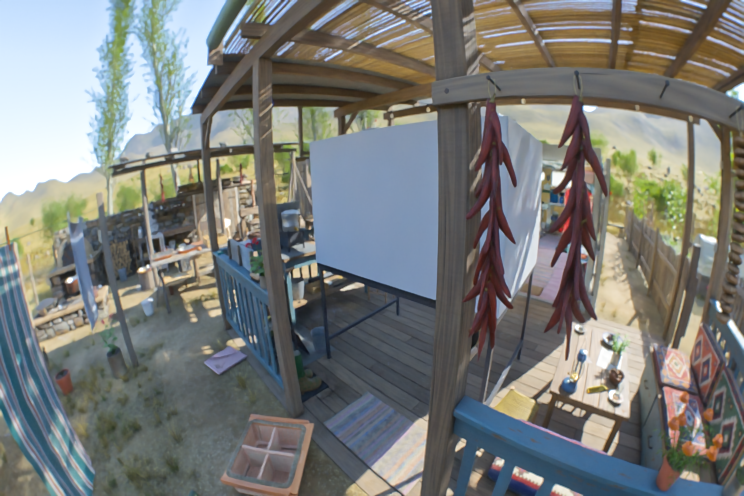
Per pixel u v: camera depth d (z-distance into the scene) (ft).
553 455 2.030
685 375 3.611
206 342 10.034
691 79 3.230
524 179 5.130
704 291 8.939
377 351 9.605
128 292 14.992
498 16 4.626
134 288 15.709
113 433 4.678
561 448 2.071
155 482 3.902
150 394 6.836
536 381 7.302
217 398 7.216
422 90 9.984
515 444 2.327
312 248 11.849
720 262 3.294
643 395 4.922
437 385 2.950
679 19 1.656
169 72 23.577
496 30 5.359
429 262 5.621
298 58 6.937
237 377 8.116
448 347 2.749
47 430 1.228
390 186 5.919
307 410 7.060
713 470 1.381
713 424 1.976
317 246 8.268
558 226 1.519
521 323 10.529
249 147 19.631
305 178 30.177
